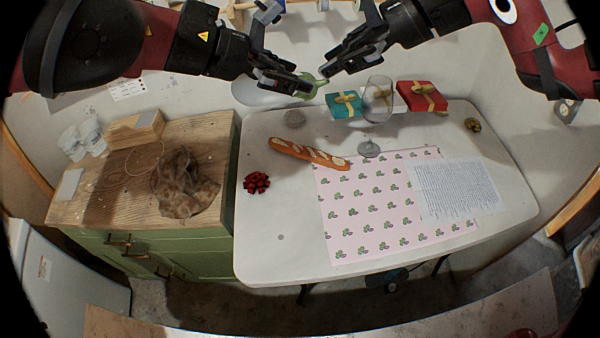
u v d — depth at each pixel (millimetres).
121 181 638
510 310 357
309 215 576
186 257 790
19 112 542
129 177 647
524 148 600
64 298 531
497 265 1075
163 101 760
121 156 710
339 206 588
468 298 992
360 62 283
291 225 561
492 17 192
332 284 1137
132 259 836
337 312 1042
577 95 134
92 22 98
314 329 992
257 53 324
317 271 489
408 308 1017
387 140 722
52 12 66
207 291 1116
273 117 811
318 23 635
